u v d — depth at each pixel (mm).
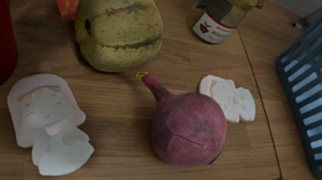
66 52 222
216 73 307
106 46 173
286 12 579
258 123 298
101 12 164
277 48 433
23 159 160
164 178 206
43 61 206
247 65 351
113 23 164
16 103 168
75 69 218
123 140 207
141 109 230
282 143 303
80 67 222
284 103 352
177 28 316
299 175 290
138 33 175
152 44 194
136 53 185
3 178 145
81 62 225
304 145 321
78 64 222
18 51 199
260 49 396
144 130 221
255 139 282
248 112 286
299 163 301
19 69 191
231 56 342
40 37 216
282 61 409
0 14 125
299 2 578
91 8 164
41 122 171
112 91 225
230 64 331
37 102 177
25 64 196
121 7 166
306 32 324
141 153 208
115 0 164
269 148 286
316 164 295
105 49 174
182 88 267
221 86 285
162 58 276
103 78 228
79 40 210
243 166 252
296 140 322
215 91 276
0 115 166
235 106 280
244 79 329
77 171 175
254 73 349
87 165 181
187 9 350
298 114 338
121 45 175
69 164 167
